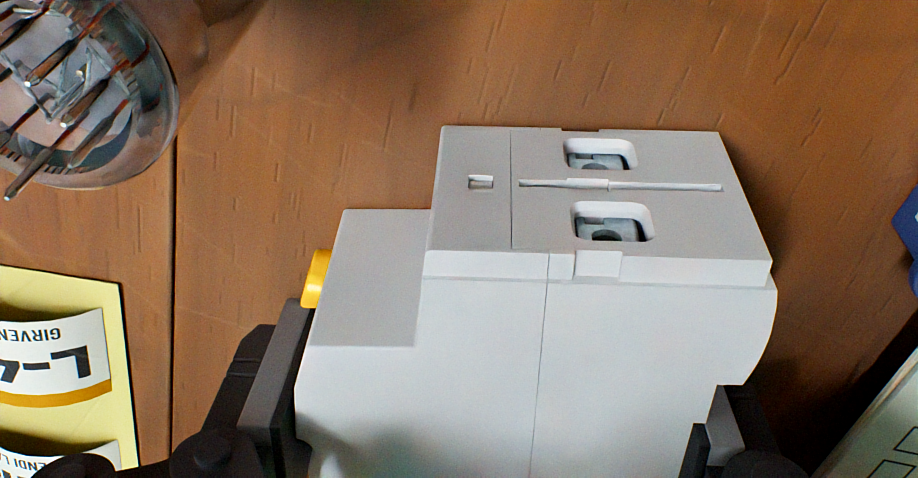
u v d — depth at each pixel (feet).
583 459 0.426
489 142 0.423
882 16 0.392
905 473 0.511
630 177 0.396
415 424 0.416
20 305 0.537
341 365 0.392
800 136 0.434
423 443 0.425
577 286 0.354
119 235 0.501
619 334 0.370
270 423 0.401
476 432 0.417
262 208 0.482
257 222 0.488
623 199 0.380
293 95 0.435
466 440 0.422
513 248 0.350
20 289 0.528
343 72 0.425
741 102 0.424
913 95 0.416
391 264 0.434
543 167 0.403
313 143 0.452
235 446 0.383
